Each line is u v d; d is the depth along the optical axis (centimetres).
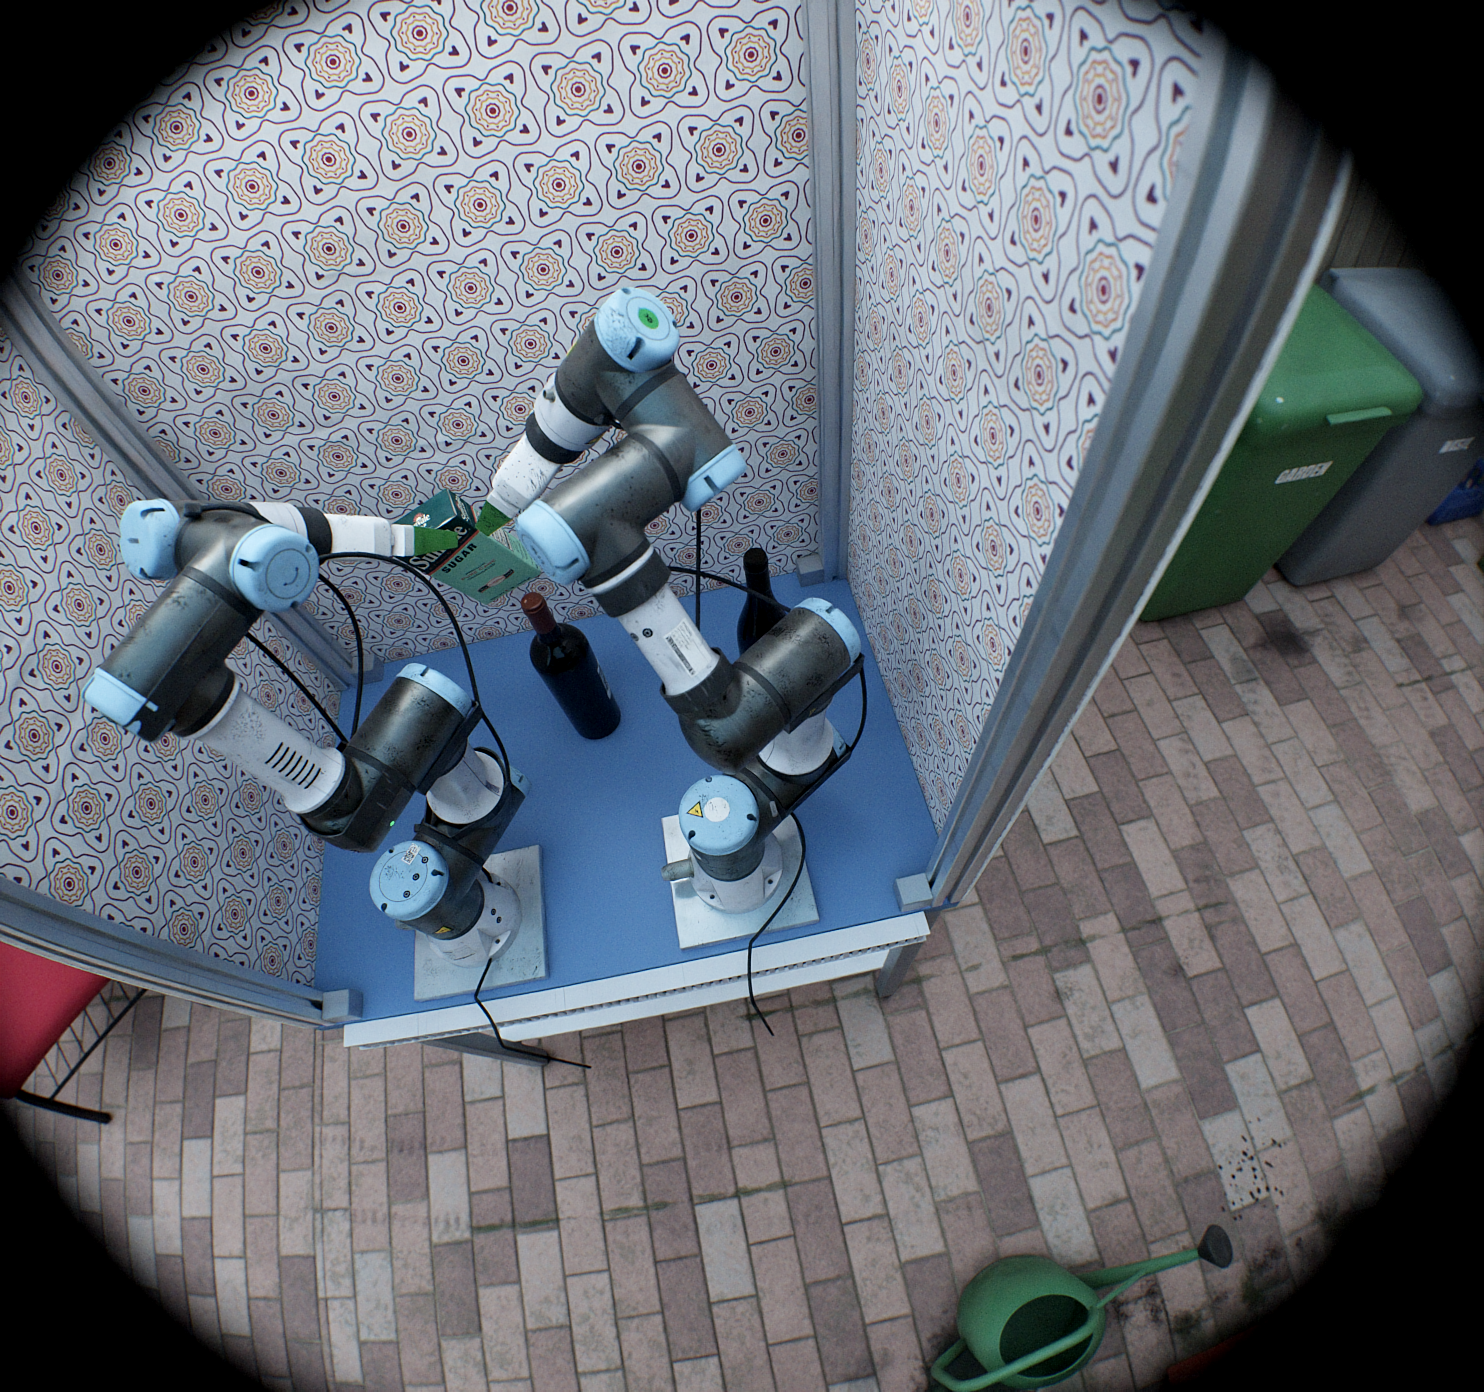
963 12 39.2
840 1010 169.7
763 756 80.9
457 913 84.7
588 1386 134.8
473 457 93.5
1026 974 168.4
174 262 64.8
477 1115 166.6
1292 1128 142.1
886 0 49.0
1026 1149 149.3
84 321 66.6
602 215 71.1
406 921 80.3
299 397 81.1
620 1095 165.6
